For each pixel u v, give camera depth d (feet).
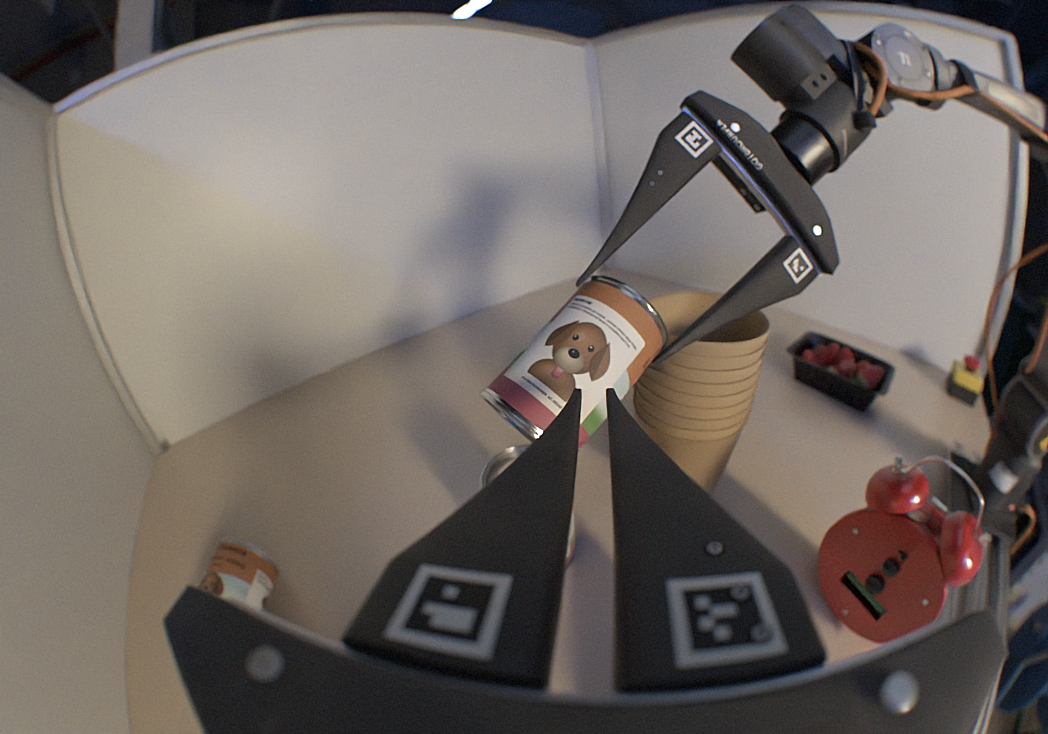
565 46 2.527
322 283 2.213
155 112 1.063
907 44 0.259
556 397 0.683
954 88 0.253
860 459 1.139
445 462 1.525
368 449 1.644
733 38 1.707
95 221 1.061
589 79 2.817
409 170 2.281
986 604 0.377
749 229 2.472
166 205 1.367
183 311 1.660
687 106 0.595
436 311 2.839
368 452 1.625
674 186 0.662
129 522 1.093
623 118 2.858
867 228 1.691
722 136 0.596
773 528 1.006
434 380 2.143
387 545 1.167
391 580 0.204
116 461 1.187
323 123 1.791
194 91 1.170
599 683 0.712
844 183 1.691
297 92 1.591
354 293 2.381
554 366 0.699
